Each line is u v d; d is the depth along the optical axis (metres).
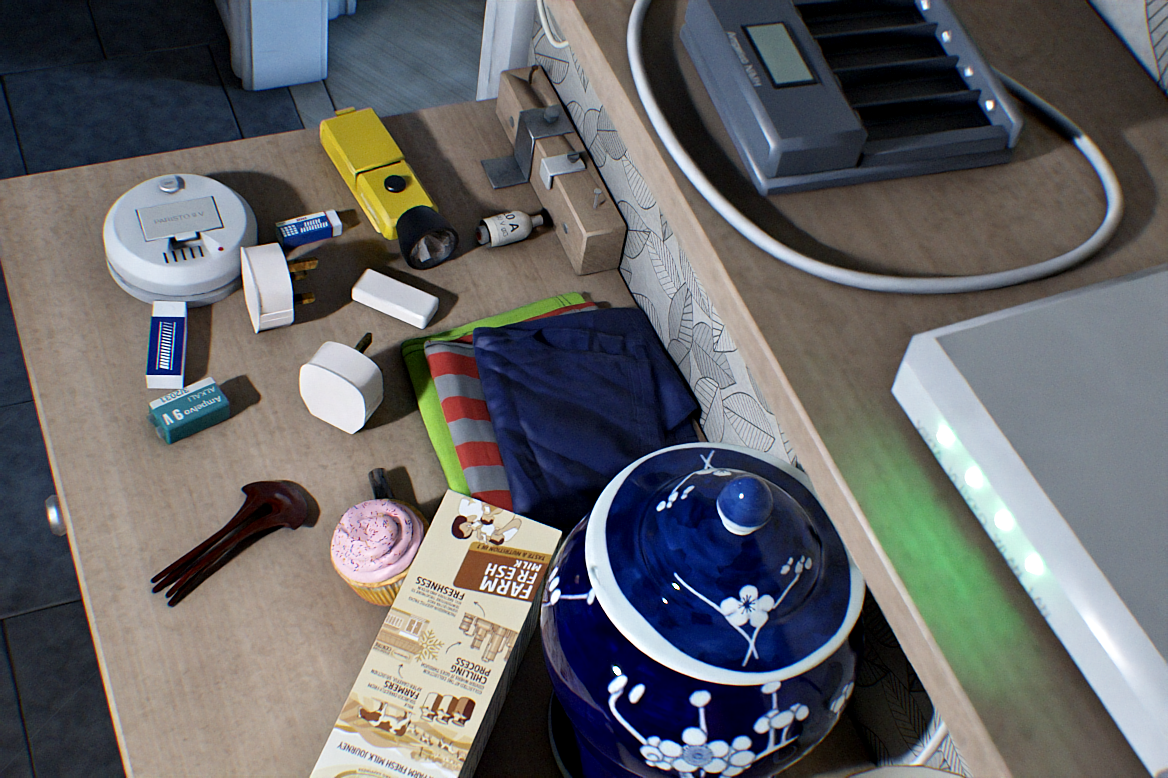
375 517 1.014
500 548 0.974
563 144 1.257
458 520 0.982
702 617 0.831
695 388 1.164
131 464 1.088
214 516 1.071
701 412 1.163
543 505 1.083
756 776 0.879
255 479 1.093
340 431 1.125
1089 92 0.652
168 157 1.261
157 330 1.141
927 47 0.642
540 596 0.991
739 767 0.864
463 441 1.101
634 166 1.182
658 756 0.862
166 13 2.585
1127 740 0.476
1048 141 0.631
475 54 2.615
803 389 0.541
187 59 2.527
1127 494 0.487
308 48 2.476
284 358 1.157
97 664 1.897
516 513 1.077
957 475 0.508
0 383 2.119
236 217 1.186
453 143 1.309
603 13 0.645
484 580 0.962
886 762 1.011
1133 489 0.488
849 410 0.538
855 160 0.591
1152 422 0.505
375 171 1.243
